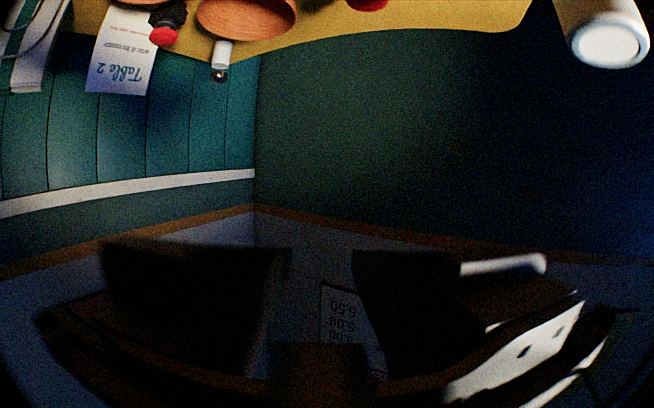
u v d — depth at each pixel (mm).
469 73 485
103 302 333
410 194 619
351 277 748
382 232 673
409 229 634
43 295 160
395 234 655
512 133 462
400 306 55
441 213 585
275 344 1036
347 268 749
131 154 423
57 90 180
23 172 132
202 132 629
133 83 197
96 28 128
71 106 232
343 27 288
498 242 517
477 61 466
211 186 707
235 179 785
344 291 756
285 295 914
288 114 765
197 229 668
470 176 535
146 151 464
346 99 661
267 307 70
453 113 529
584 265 374
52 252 214
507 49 414
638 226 240
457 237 572
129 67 180
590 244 363
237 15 210
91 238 330
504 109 460
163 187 524
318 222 773
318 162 738
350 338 779
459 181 551
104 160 352
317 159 738
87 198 312
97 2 83
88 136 297
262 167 856
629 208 267
